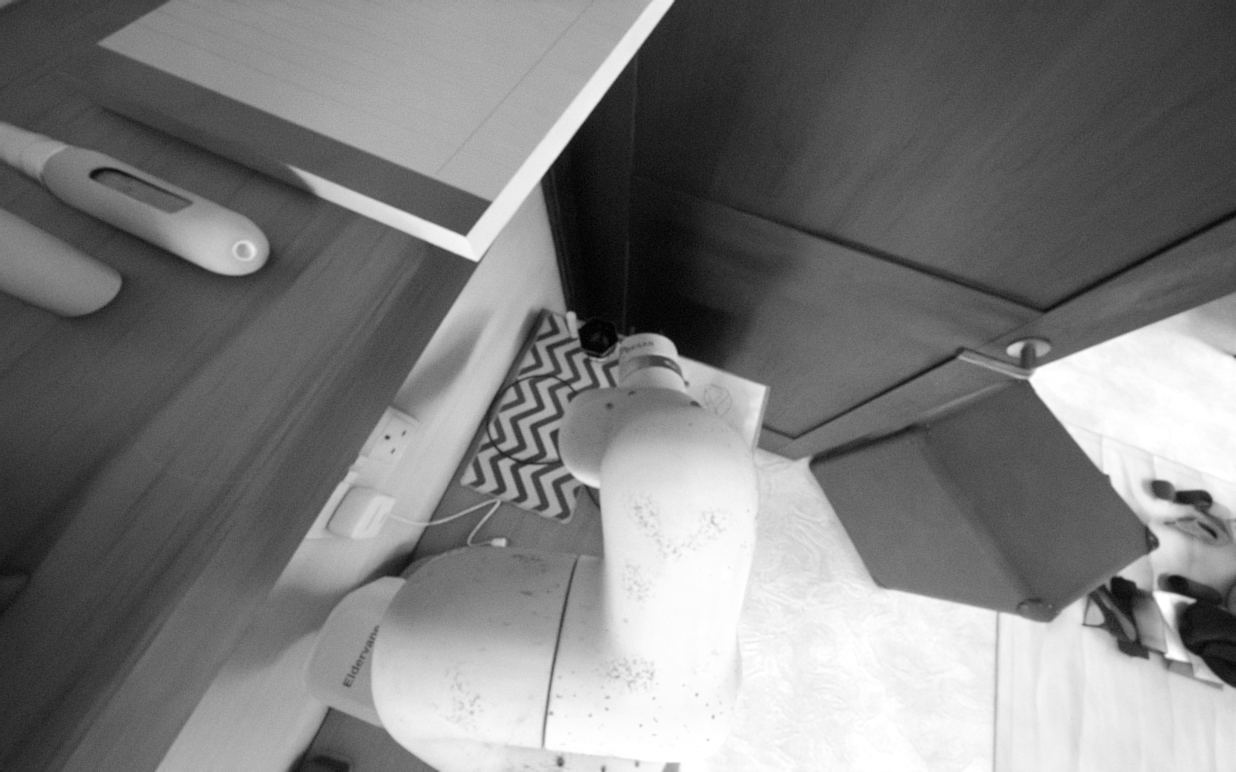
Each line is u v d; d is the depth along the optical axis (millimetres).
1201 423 1767
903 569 1210
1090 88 357
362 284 110
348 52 130
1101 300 520
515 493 621
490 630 156
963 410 1019
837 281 652
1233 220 397
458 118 123
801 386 1027
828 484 1430
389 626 161
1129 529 933
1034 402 1042
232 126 115
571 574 182
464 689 149
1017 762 1245
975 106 397
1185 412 1782
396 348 118
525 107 127
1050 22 331
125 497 86
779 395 1117
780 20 391
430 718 151
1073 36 333
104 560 82
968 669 1338
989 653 1361
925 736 1259
